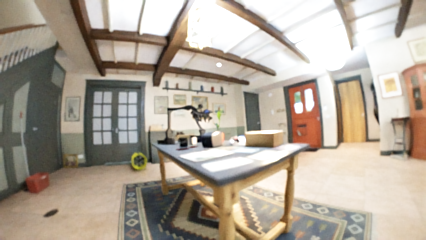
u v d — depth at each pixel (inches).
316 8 56.15
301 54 107.82
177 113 173.06
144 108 151.13
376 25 46.63
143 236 33.72
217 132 47.90
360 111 126.59
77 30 57.14
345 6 44.08
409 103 40.59
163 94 165.67
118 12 57.13
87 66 106.48
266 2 60.62
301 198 50.78
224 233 20.01
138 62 125.18
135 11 60.57
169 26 80.99
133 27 74.18
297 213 40.80
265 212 46.78
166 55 102.54
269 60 139.60
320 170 78.16
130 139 144.36
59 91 91.00
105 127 129.54
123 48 95.61
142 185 80.23
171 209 53.81
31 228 15.12
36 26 37.52
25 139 42.67
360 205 29.65
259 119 227.14
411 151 37.30
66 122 100.45
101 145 124.57
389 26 39.85
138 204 55.38
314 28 75.94
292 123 185.83
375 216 20.44
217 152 34.52
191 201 62.03
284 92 188.63
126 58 112.58
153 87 159.31
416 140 32.63
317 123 151.61
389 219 15.39
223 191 19.84
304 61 121.37
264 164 21.29
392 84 53.69
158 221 43.77
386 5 27.10
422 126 27.79
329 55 105.18
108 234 30.52
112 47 87.10
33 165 47.34
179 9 66.38
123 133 140.54
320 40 89.23
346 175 58.11
